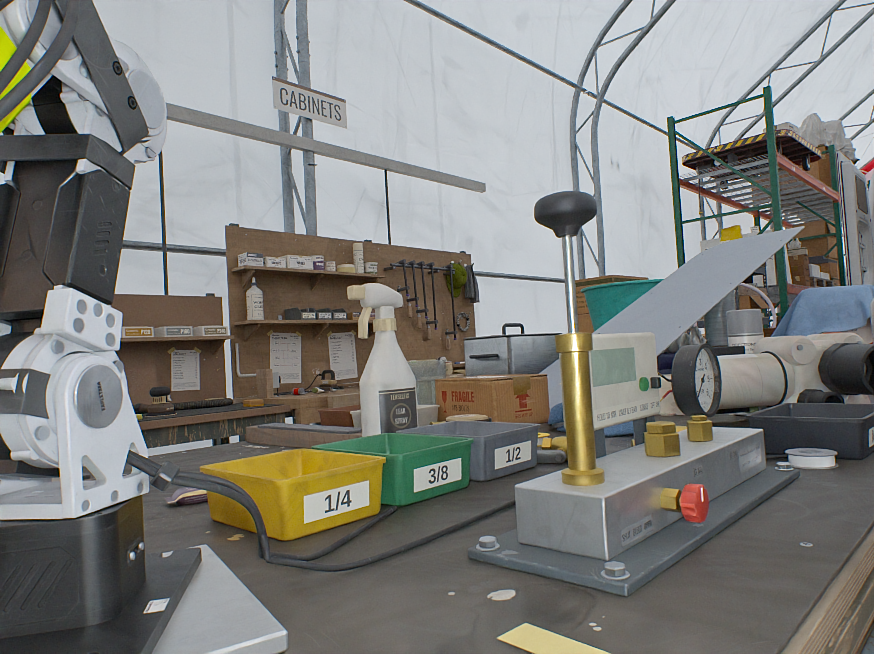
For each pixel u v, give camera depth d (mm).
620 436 1031
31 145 370
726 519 503
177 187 3647
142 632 317
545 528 452
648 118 8188
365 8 4771
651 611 356
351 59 4695
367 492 599
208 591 395
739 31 7893
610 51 6986
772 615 342
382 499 649
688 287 1782
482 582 416
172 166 3634
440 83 5420
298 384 3709
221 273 3813
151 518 653
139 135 399
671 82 8060
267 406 2884
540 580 414
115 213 384
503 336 1657
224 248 3837
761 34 8172
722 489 579
